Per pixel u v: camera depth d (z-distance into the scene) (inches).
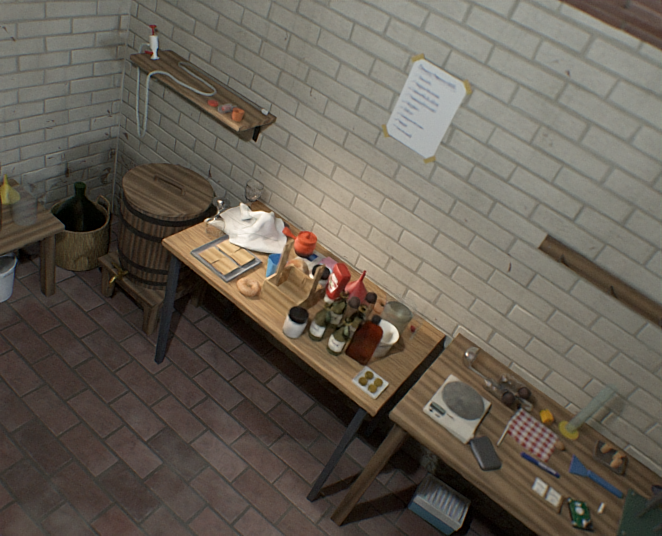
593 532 64.35
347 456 99.04
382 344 76.09
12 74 88.72
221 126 97.55
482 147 72.16
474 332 84.18
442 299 85.17
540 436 73.63
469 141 72.85
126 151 116.20
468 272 80.79
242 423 97.44
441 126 74.13
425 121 75.17
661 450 73.95
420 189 79.95
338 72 80.11
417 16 70.19
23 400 87.45
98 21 95.67
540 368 80.03
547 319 76.48
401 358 79.65
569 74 62.79
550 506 64.83
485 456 67.47
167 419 93.31
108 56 101.83
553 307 75.27
